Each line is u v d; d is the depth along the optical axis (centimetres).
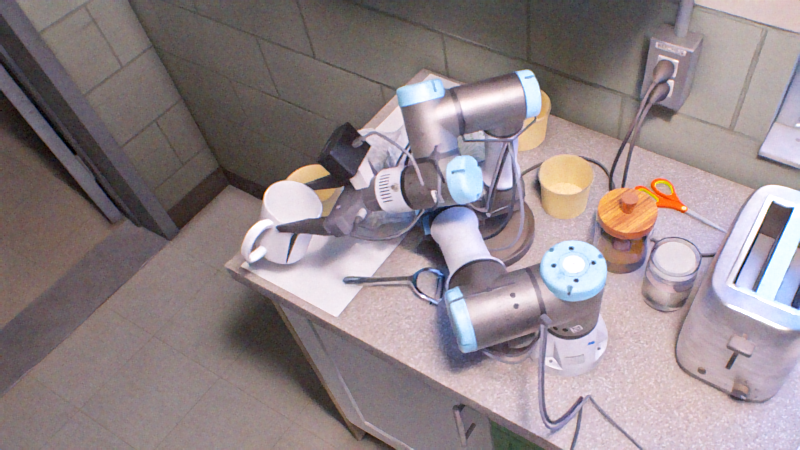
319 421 195.2
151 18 187.6
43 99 191.3
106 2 182.1
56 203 248.1
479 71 134.1
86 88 187.3
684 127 117.5
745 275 94.5
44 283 227.3
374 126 132.2
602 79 119.0
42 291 225.4
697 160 121.6
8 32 166.6
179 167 227.2
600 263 85.9
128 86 198.2
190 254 232.2
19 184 254.4
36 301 222.6
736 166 117.9
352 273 111.9
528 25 118.6
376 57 148.0
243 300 220.4
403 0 130.3
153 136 213.0
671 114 116.8
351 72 157.1
